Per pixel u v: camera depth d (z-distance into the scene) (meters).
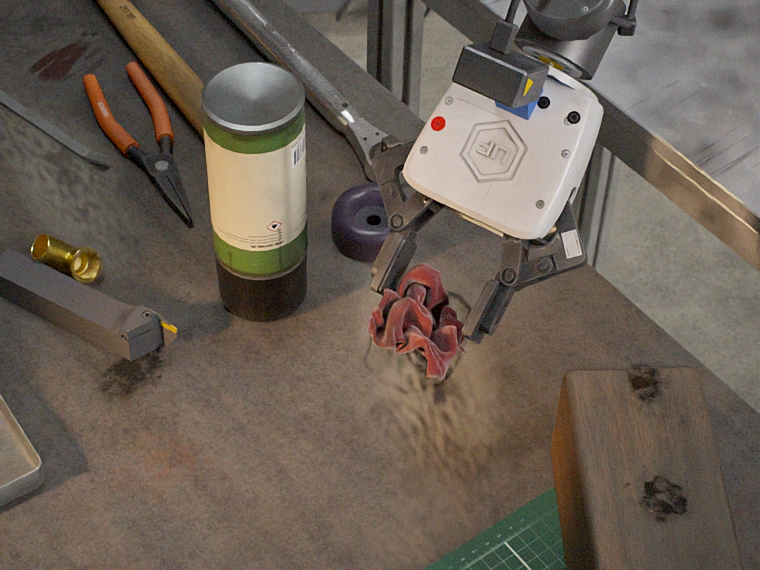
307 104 1.286
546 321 1.134
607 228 2.011
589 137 0.965
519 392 1.090
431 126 0.982
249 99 1.009
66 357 1.105
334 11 2.636
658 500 0.916
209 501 1.026
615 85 1.269
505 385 1.094
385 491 1.033
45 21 1.354
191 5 1.371
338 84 1.303
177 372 1.097
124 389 1.085
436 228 1.194
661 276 2.328
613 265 2.341
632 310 1.142
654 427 0.954
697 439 0.948
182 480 1.036
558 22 0.918
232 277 1.095
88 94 1.278
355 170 1.235
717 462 0.938
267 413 1.075
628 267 2.339
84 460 1.046
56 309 1.110
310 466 1.046
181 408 1.076
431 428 1.068
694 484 0.926
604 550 0.895
